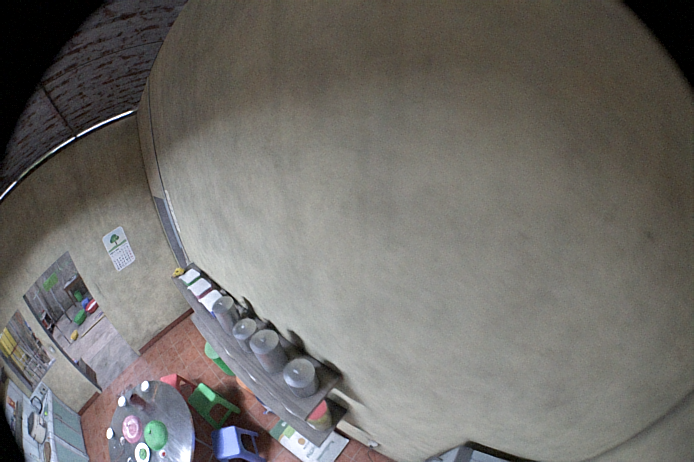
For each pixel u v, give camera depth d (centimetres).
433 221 34.0
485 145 23.1
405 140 28.8
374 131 30.3
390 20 16.7
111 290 164.4
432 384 58.4
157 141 92.2
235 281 106.3
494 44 13.2
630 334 18.8
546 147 18.2
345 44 22.1
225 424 175.7
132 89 68.1
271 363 83.0
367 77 24.9
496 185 25.3
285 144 40.8
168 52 37.7
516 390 41.7
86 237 114.0
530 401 40.6
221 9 19.4
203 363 232.4
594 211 17.8
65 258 222.7
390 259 43.2
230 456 120.9
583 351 27.1
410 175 31.8
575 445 36.7
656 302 13.4
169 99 57.4
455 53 16.9
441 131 25.3
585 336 25.9
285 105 34.8
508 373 40.8
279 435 168.8
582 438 33.9
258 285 88.7
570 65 8.9
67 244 87.3
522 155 20.9
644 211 11.5
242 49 28.7
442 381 55.2
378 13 16.3
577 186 18.0
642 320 16.3
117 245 161.6
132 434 80.3
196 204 89.5
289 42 24.7
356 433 153.2
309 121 34.8
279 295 81.1
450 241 34.2
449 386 54.7
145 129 104.7
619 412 23.1
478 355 43.3
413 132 27.4
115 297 171.8
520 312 32.7
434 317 44.8
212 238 96.6
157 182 135.8
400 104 25.6
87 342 198.1
